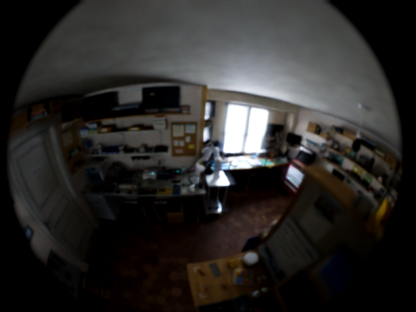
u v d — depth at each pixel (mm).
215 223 2117
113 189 1496
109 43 245
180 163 2168
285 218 661
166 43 379
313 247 365
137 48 375
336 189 336
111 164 1885
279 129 3092
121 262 1081
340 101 565
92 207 1441
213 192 2965
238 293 522
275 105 2488
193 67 810
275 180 3491
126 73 777
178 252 1507
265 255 707
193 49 466
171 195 1587
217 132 2865
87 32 106
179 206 2105
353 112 583
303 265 369
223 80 1282
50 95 407
